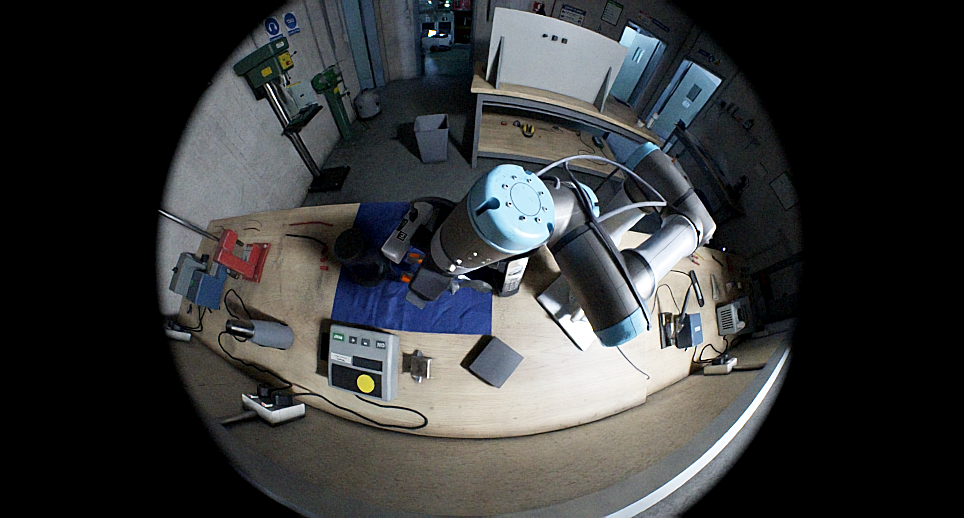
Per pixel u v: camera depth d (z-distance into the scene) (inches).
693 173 85.22
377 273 20.90
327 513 2.63
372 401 16.48
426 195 69.70
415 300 11.96
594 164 72.26
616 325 5.95
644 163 8.71
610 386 18.79
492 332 20.70
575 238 6.99
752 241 46.27
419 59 102.99
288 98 38.18
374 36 70.44
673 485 3.34
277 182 47.84
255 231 22.05
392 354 16.61
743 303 22.55
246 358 14.49
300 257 21.51
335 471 6.41
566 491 6.56
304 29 25.75
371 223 24.23
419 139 63.77
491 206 5.21
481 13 68.97
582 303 7.15
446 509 5.58
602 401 18.04
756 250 43.80
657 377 20.78
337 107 61.81
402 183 71.23
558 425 16.94
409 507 5.27
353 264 16.88
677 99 86.59
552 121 99.40
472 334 20.43
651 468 5.20
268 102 30.48
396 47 87.99
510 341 20.48
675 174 7.59
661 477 4.10
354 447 10.26
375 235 23.63
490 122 76.07
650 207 10.07
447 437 16.11
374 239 23.43
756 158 35.18
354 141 80.50
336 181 67.69
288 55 20.40
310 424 10.99
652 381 20.57
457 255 7.35
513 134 73.63
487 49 96.52
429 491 7.09
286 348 16.38
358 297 20.61
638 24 51.02
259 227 22.42
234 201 30.12
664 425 10.42
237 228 21.76
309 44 32.55
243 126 25.20
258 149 34.43
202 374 6.67
